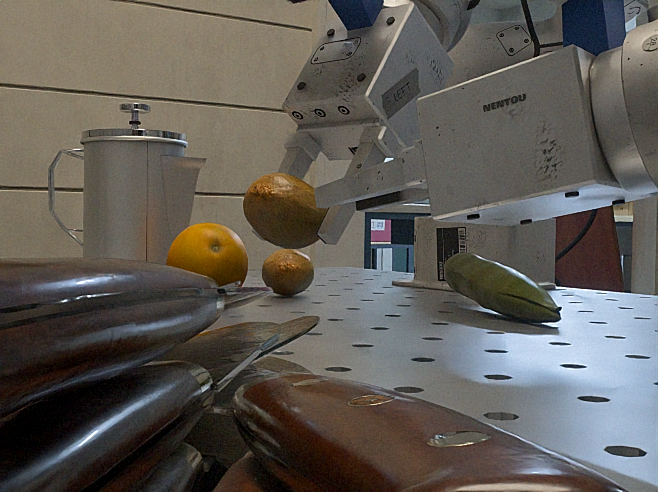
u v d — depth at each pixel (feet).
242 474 0.500
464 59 2.643
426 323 1.747
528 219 1.331
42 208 3.614
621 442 0.796
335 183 1.411
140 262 0.436
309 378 0.535
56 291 0.297
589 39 1.139
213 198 4.069
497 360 1.279
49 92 3.613
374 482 0.309
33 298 0.280
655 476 0.686
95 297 0.326
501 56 2.605
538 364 1.245
